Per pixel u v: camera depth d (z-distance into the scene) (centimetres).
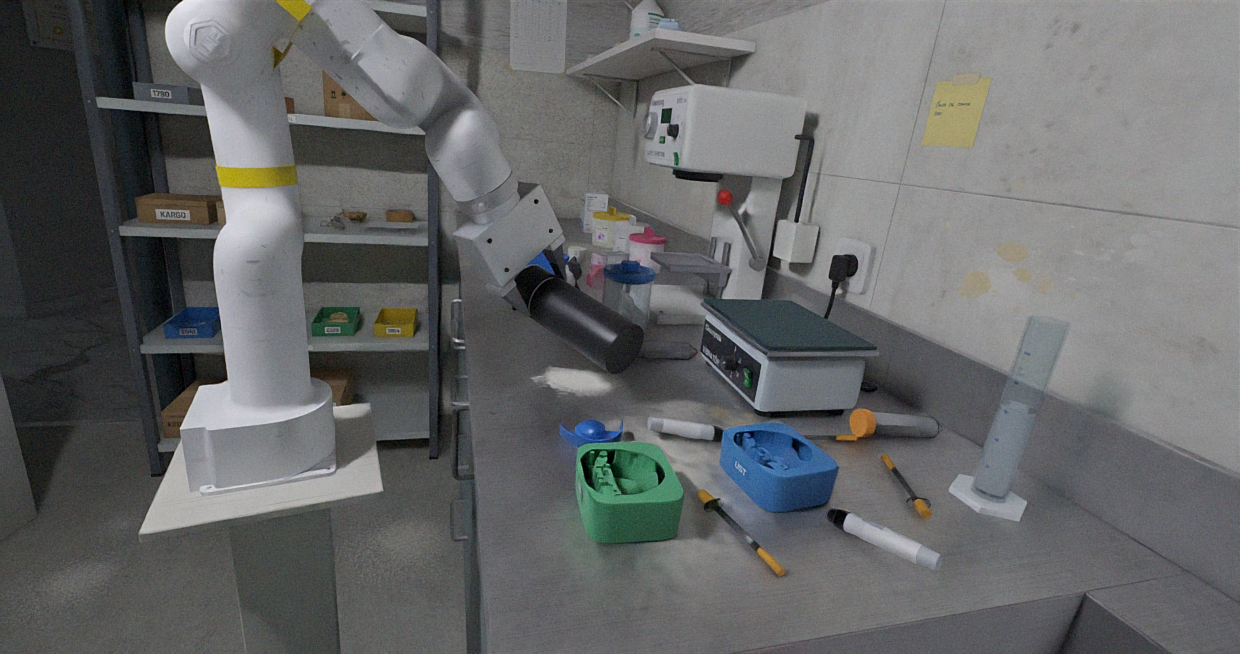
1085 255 59.2
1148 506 52.4
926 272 78.9
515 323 98.4
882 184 87.0
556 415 67.4
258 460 58.9
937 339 77.1
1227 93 48.5
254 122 62.0
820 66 101.6
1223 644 42.0
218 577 150.2
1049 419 61.0
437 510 183.9
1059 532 53.6
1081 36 59.7
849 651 40.6
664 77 175.0
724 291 114.1
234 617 138.9
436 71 60.7
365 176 207.2
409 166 209.9
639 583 42.9
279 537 63.8
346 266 215.6
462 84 64.9
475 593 87.6
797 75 108.3
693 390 77.7
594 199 196.1
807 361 69.6
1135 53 55.0
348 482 61.8
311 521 64.8
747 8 126.5
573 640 37.5
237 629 135.8
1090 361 58.7
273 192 64.9
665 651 37.3
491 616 38.8
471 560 102.6
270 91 61.4
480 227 66.0
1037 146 64.1
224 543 162.1
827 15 99.8
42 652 126.0
